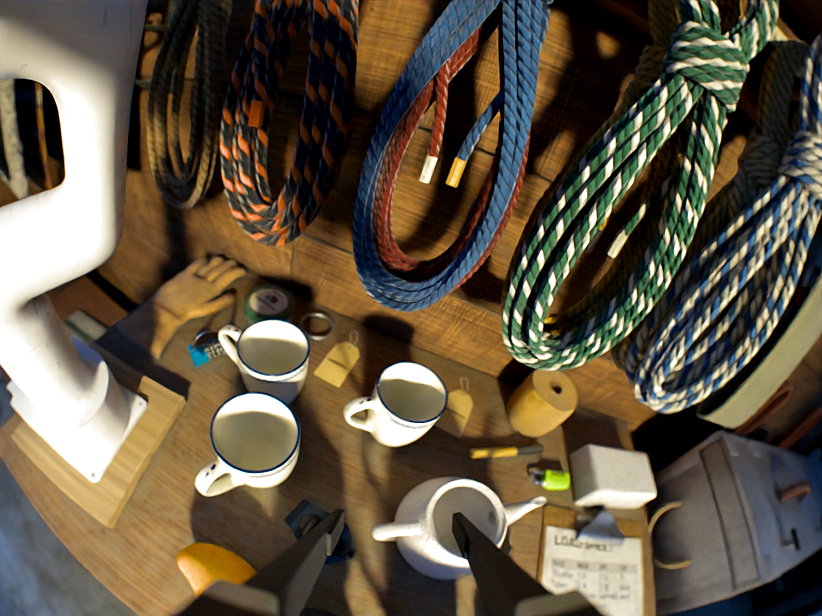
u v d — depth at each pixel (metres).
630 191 0.327
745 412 0.220
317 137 0.242
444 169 0.388
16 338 0.111
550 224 0.220
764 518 0.159
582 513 0.337
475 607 0.216
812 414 0.248
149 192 0.556
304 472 0.316
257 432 0.315
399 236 0.457
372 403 0.321
